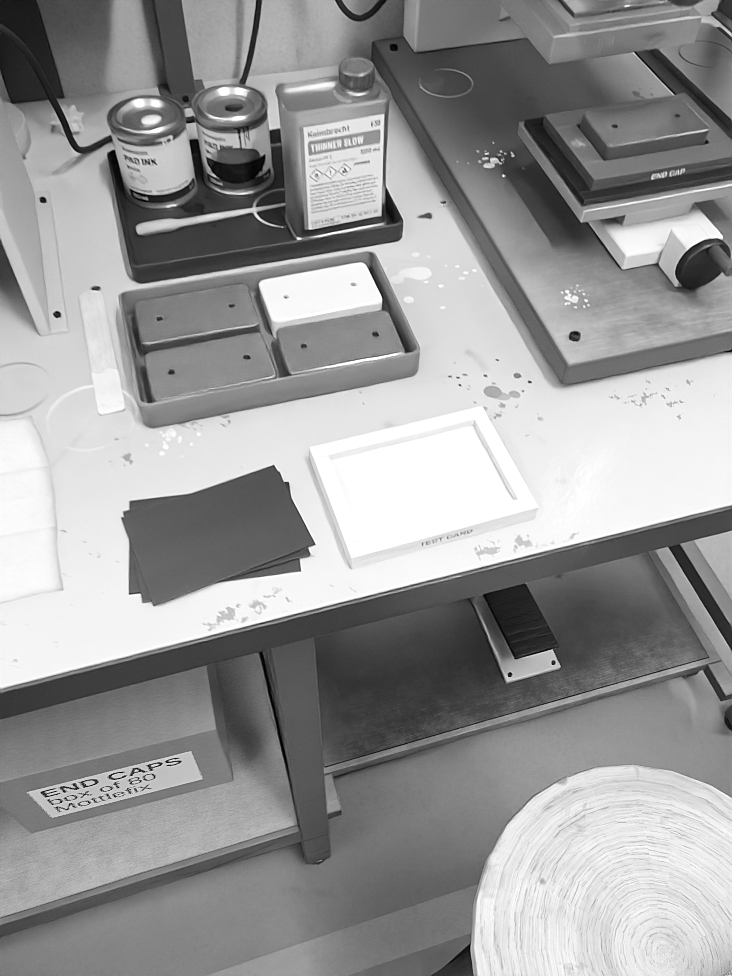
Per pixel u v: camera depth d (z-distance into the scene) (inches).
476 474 26.17
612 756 57.40
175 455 26.74
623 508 25.91
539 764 56.93
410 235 33.85
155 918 50.86
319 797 42.72
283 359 28.26
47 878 44.78
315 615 23.59
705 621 63.81
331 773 52.30
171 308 29.46
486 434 26.76
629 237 30.73
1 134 29.41
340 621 24.31
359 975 49.32
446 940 50.49
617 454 27.21
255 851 46.75
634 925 28.31
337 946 50.16
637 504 26.02
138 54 39.03
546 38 30.42
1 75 38.11
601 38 30.49
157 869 44.98
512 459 26.98
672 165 29.89
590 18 30.14
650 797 30.82
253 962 49.58
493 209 32.77
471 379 29.09
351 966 49.57
